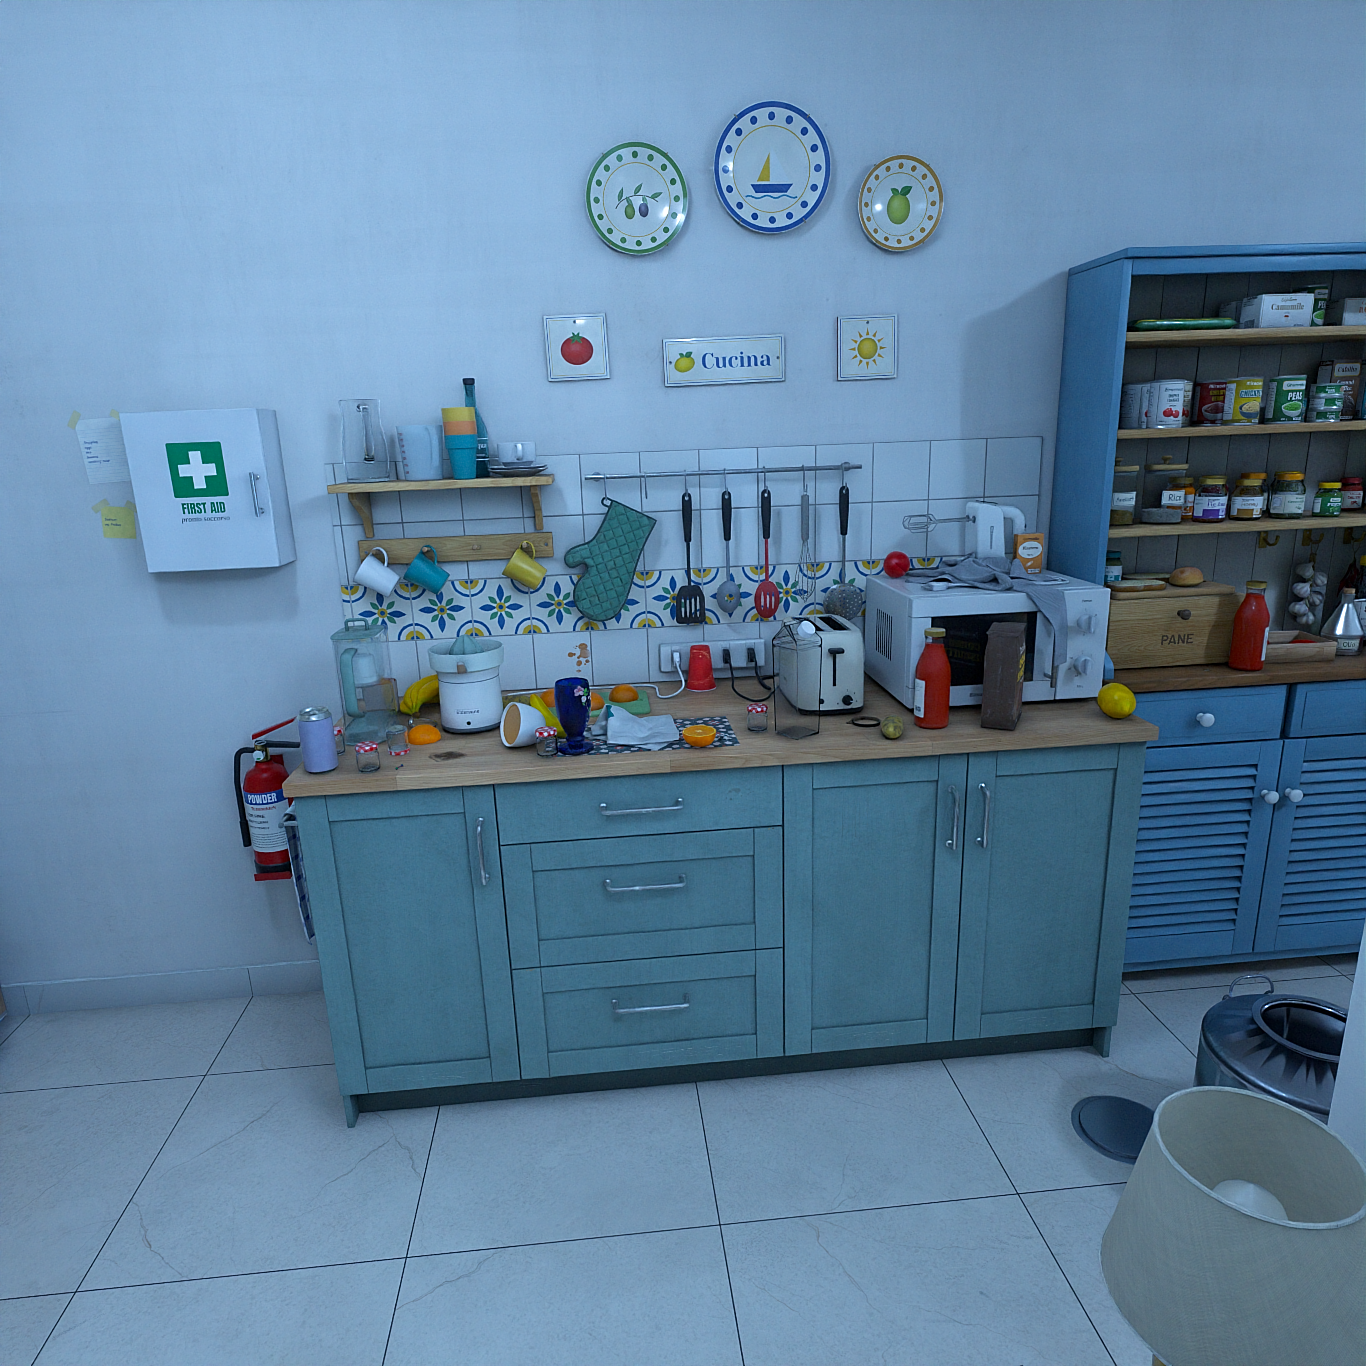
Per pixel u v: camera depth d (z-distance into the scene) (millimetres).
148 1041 2411
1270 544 2461
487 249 2156
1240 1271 696
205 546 2143
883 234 2210
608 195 2142
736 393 2292
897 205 2203
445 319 2187
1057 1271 1663
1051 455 2404
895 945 2064
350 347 2185
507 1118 2089
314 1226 1818
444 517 2297
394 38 2028
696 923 2005
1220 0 2156
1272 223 2300
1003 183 2219
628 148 2107
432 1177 1929
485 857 1913
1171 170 2246
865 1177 1887
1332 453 2446
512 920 1957
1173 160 2240
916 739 1932
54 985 2532
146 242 2089
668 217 2159
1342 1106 847
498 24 2039
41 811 2412
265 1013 2513
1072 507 2317
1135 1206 780
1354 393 2334
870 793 1960
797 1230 1768
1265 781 2307
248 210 2091
